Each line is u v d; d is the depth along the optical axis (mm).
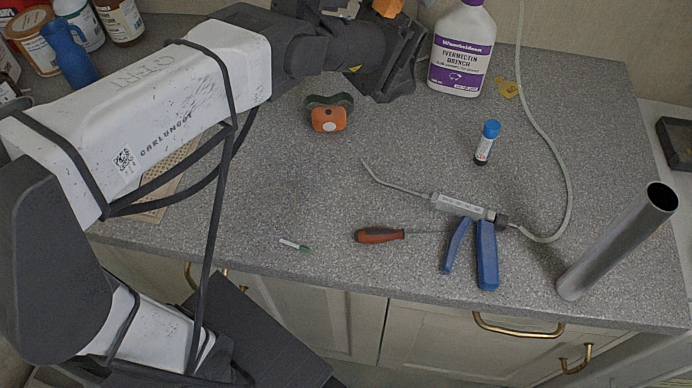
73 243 207
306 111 799
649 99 966
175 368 395
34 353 208
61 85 893
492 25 713
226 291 627
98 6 862
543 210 682
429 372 1211
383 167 739
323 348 1221
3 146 209
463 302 608
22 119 209
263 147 771
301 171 738
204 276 361
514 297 601
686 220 729
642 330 590
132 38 944
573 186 708
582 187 706
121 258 893
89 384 1174
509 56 905
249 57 298
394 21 446
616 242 458
